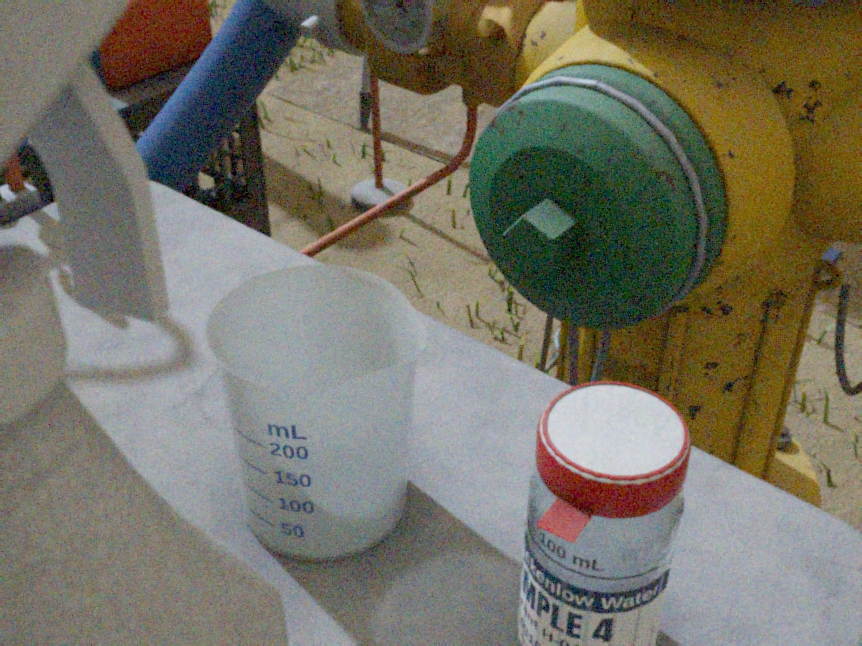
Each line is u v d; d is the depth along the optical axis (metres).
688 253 0.644
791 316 0.835
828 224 0.726
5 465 0.150
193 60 1.371
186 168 1.119
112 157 0.168
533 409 0.483
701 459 0.456
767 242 0.705
